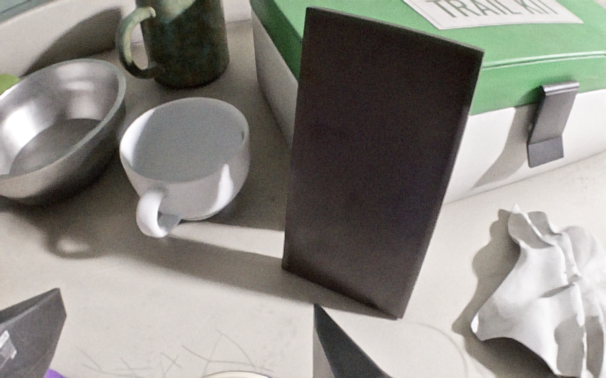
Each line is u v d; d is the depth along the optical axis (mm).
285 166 385
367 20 205
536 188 364
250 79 476
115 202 360
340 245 278
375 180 245
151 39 423
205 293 303
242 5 554
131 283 307
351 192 256
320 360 99
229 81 475
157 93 465
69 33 503
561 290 274
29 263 316
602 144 379
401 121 222
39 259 319
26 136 413
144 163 341
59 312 119
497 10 314
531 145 316
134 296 300
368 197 252
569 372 236
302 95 241
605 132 366
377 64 213
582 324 245
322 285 303
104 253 325
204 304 297
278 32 326
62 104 430
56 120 432
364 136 235
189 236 336
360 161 244
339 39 216
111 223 345
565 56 274
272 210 353
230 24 568
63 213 352
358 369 86
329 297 300
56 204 359
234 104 446
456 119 208
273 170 382
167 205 300
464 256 319
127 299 298
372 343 276
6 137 393
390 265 268
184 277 312
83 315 288
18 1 456
